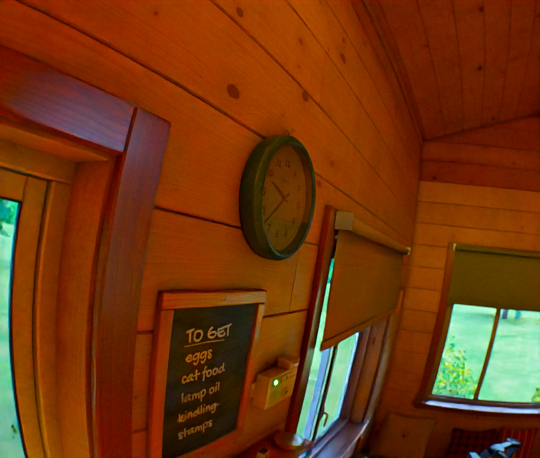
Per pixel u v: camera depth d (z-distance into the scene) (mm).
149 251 436
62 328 382
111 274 364
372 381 1921
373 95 1281
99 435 337
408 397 2329
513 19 1148
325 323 920
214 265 553
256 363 692
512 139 2225
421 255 2507
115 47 351
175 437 474
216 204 544
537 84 1687
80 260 373
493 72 1631
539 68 1506
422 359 2346
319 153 863
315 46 802
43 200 387
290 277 785
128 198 379
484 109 2091
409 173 2148
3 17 216
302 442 731
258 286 672
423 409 2242
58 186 393
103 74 343
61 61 293
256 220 580
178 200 473
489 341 2185
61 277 395
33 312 379
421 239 2526
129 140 371
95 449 336
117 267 371
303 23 740
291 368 756
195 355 513
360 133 1147
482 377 2140
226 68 529
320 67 834
